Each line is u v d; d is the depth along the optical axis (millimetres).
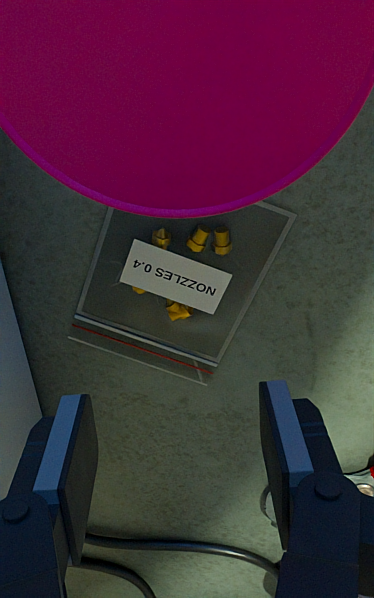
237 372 281
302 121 115
